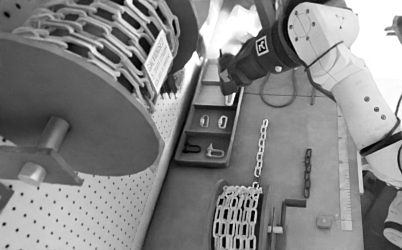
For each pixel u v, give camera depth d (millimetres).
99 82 291
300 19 469
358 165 1021
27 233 471
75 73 283
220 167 1007
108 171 435
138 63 385
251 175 995
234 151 1049
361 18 2913
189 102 1192
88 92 303
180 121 1114
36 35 301
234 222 686
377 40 2723
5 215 432
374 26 2839
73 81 292
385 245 1546
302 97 1183
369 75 476
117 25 347
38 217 495
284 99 1180
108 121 340
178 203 945
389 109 469
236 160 1029
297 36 479
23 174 299
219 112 1143
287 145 1058
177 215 924
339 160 1017
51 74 285
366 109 462
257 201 702
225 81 682
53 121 338
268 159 1028
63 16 334
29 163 307
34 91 306
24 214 465
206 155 1016
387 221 1462
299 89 1208
